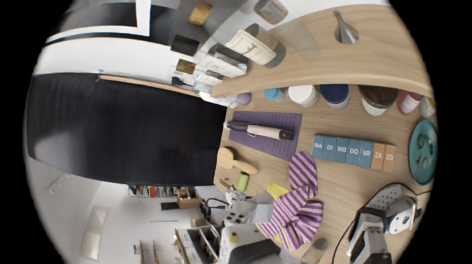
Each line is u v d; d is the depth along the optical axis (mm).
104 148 450
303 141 259
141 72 425
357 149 140
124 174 531
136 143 557
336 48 71
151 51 256
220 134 825
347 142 158
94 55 190
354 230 89
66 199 482
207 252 1288
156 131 609
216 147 826
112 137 474
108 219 1192
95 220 1169
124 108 491
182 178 733
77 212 657
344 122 180
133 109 520
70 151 300
